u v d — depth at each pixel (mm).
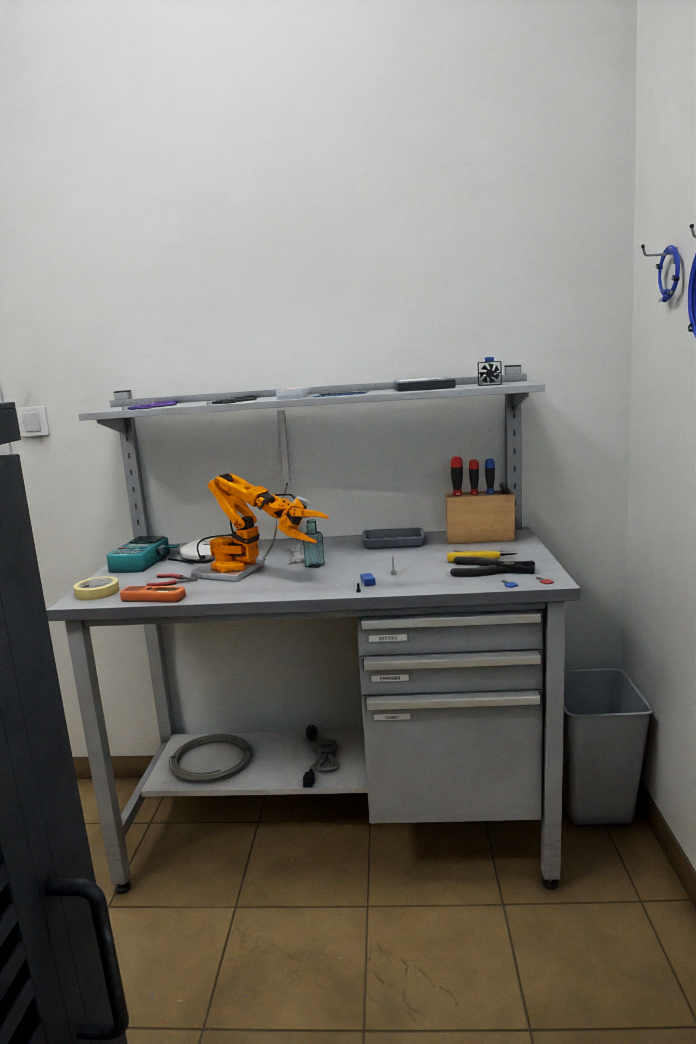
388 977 1481
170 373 1972
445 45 1734
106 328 1953
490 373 1768
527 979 1452
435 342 1909
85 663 1621
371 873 1792
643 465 1840
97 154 1845
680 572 1633
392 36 1737
